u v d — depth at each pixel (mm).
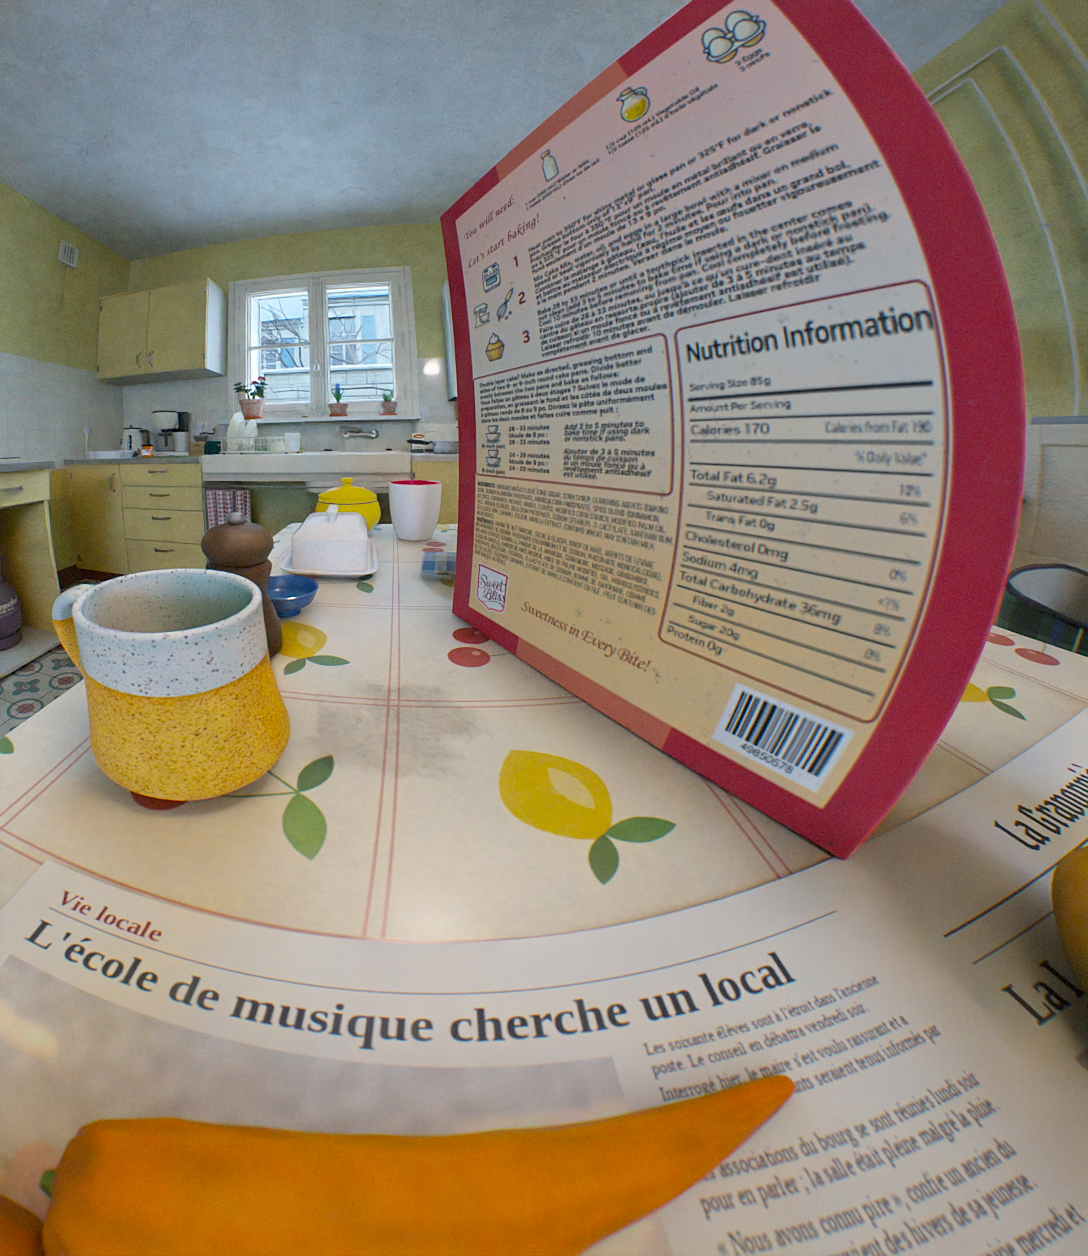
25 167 1356
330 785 140
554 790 119
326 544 443
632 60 97
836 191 52
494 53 837
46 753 144
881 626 52
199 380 2563
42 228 1768
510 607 254
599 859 76
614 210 149
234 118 1270
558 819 102
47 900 63
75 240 2041
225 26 764
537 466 233
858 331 62
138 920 63
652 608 149
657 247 133
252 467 1895
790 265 79
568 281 191
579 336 191
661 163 114
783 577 91
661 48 80
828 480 78
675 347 136
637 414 161
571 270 187
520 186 208
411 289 2249
